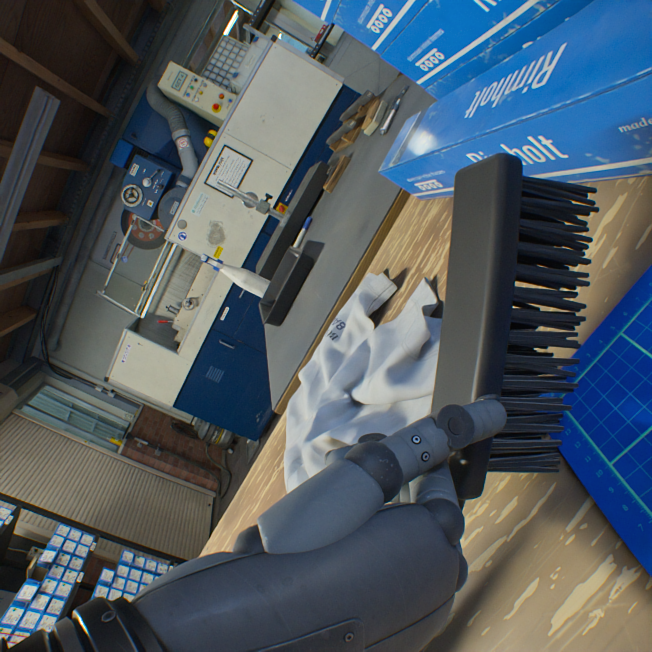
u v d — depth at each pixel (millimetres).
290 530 109
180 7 3615
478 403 153
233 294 3065
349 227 798
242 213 2859
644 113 175
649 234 199
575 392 201
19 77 2402
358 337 509
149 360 3084
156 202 2945
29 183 3149
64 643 78
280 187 2843
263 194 2840
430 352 340
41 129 2501
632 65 163
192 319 3056
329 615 95
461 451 177
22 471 3098
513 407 181
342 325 532
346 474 124
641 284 189
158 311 3466
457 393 184
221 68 2853
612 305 205
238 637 88
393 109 896
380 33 420
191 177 2939
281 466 567
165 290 3420
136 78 3461
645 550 138
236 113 2635
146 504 3611
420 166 420
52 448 3534
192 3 3648
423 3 333
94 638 78
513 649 166
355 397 417
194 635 86
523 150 272
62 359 4622
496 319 168
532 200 172
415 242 500
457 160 354
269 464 618
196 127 3218
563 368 216
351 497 117
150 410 4894
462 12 318
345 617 97
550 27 281
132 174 2850
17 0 2124
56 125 3097
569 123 213
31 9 2235
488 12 302
